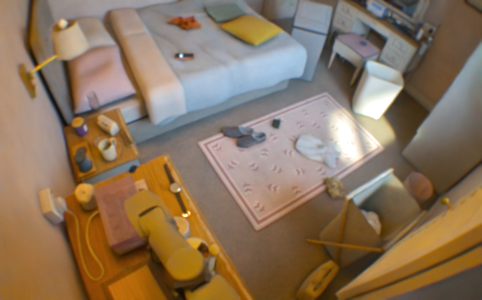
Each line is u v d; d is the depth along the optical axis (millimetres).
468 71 1568
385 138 2531
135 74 1844
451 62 2413
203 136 2318
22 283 411
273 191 2053
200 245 682
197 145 2255
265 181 2101
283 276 1673
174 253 460
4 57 757
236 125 2430
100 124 1490
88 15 2338
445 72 2524
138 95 1854
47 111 1253
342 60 3244
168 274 787
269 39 2305
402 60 2549
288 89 2812
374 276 580
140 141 2120
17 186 588
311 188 2099
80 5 2213
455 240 346
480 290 430
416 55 2537
